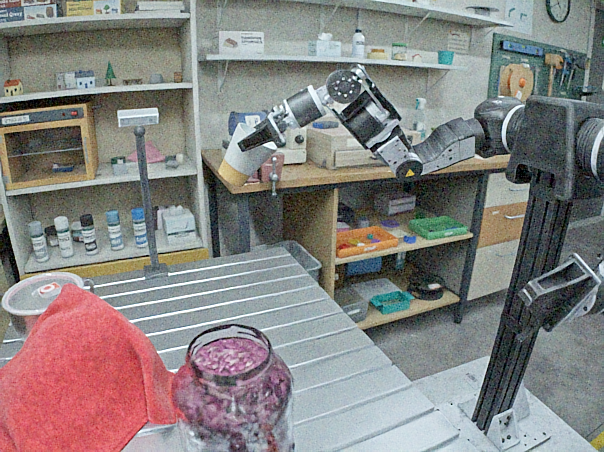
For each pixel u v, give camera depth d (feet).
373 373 2.248
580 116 1.900
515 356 2.566
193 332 2.569
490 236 6.525
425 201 7.577
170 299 2.942
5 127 4.087
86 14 4.165
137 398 1.865
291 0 5.914
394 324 7.003
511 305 2.594
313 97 2.129
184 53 5.250
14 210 4.597
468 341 6.515
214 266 3.456
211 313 2.785
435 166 2.612
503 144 2.501
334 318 2.768
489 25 7.146
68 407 1.629
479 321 7.061
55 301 1.884
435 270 7.562
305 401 2.039
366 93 2.282
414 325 6.973
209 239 6.829
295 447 1.758
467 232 6.443
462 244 6.808
